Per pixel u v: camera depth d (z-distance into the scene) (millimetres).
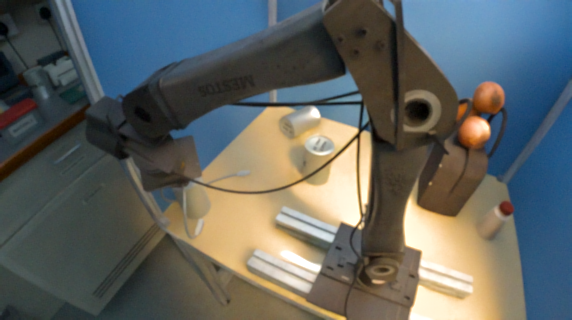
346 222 582
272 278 451
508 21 436
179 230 555
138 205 1001
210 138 679
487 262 482
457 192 524
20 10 675
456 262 491
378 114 172
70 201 687
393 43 137
